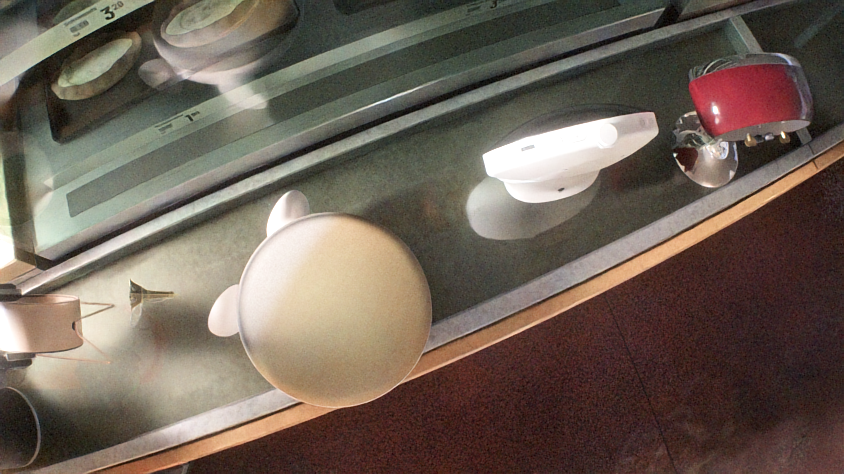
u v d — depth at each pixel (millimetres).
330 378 493
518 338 1423
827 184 1543
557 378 1398
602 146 454
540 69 652
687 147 625
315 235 516
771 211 1516
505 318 590
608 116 454
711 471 1328
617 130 455
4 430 465
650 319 1436
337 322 497
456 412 1376
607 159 488
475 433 1363
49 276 583
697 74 497
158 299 571
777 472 1319
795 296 1451
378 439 1357
